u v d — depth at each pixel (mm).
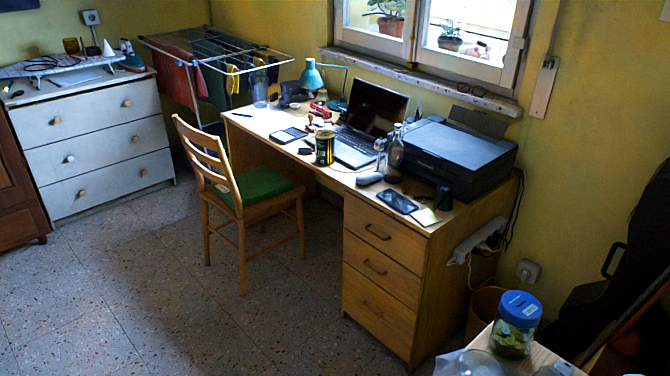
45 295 2201
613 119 1496
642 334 1370
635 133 1462
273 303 2172
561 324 1575
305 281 2301
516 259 1990
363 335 2015
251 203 2083
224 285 2272
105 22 2777
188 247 2520
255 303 2171
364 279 1816
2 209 2268
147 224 2696
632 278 1306
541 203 1803
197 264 2402
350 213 1727
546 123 1672
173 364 1879
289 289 2252
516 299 1011
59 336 1993
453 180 1582
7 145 2165
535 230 1867
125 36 2887
